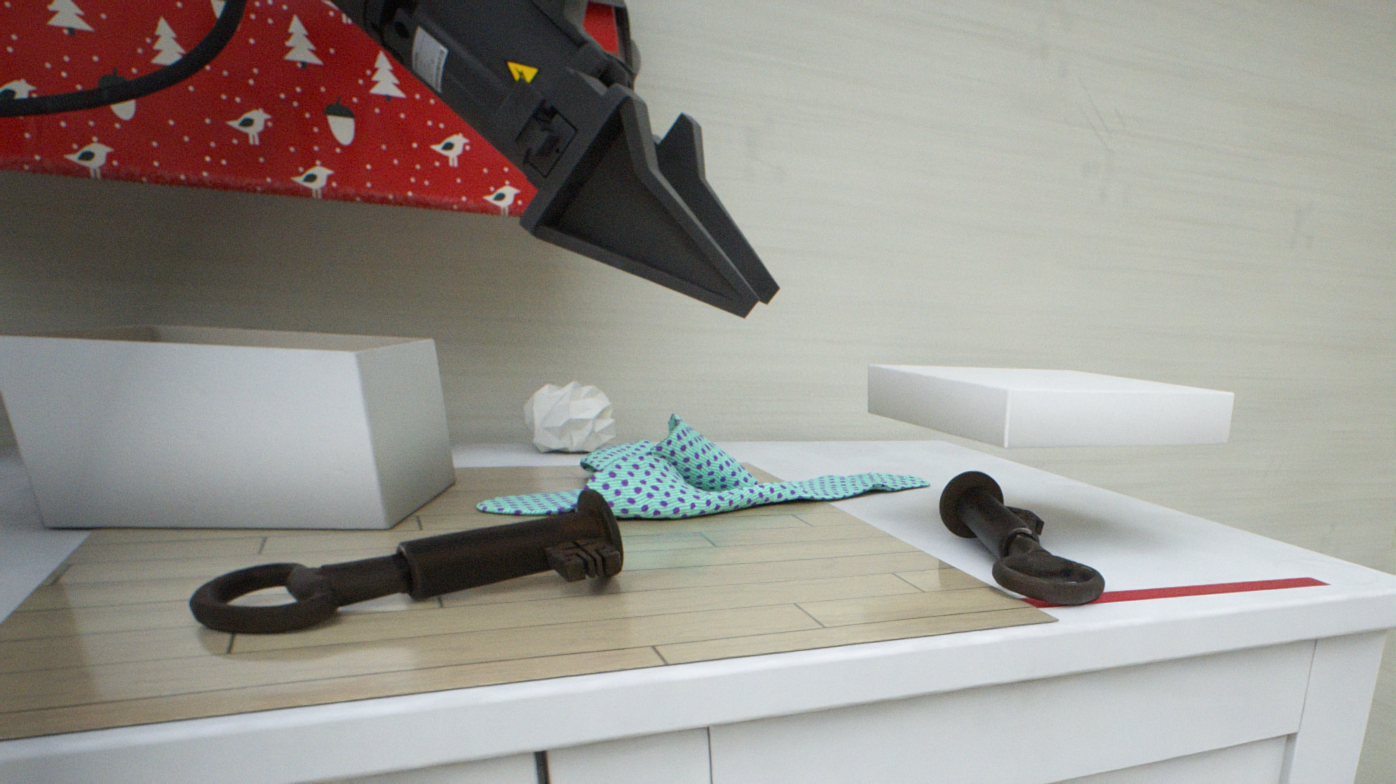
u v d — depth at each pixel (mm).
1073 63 921
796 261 864
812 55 811
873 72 839
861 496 666
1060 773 461
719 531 537
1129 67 949
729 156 808
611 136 365
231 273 684
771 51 796
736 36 780
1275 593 492
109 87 421
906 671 385
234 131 563
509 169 632
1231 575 522
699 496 562
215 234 672
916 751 416
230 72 554
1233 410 1166
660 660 346
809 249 865
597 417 753
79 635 335
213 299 684
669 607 404
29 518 479
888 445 911
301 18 559
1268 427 1203
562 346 799
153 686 299
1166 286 1059
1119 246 1014
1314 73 1053
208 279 679
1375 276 1199
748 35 784
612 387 828
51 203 629
